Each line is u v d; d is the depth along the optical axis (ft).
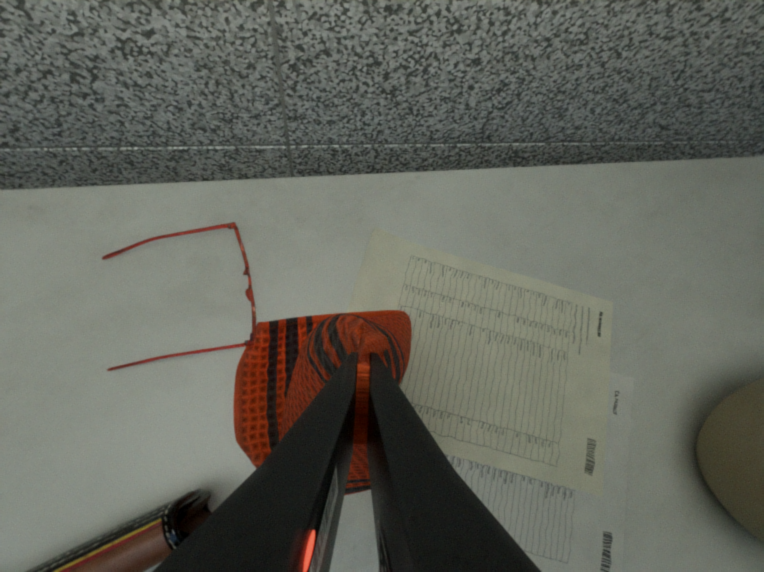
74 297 1.291
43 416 1.177
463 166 2.435
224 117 1.824
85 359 1.239
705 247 1.689
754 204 1.800
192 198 1.450
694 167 1.820
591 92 1.938
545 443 1.341
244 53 1.519
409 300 1.433
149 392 1.234
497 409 1.352
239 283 1.377
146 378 1.246
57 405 1.191
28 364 1.214
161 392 1.239
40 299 1.276
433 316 1.427
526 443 1.329
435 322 1.421
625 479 1.343
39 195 1.379
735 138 2.476
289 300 1.382
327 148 2.122
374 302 1.415
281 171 2.273
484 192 1.626
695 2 1.527
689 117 2.218
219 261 1.391
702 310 1.591
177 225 1.411
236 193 1.479
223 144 1.999
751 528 1.137
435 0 1.403
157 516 0.899
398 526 0.178
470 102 1.910
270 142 2.024
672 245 1.670
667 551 1.293
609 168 1.752
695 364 1.513
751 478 1.073
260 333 1.267
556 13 1.505
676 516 1.331
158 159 2.053
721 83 1.980
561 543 1.254
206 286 1.359
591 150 2.424
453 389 1.356
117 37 1.402
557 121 2.121
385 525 0.214
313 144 2.088
